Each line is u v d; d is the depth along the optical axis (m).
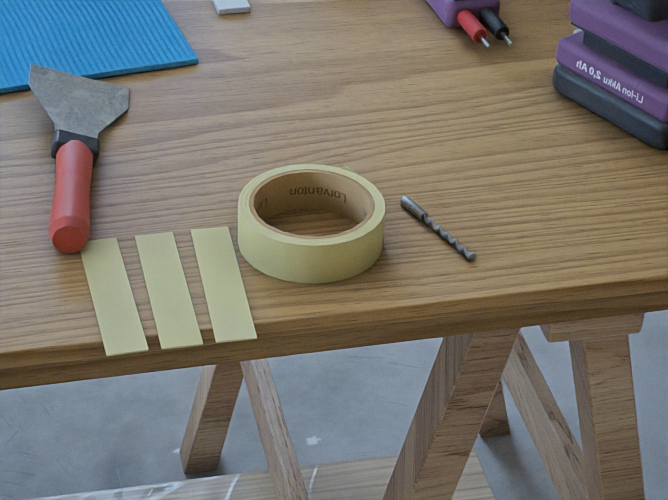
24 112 1.180
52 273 1.019
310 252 1.006
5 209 1.076
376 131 1.176
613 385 1.262
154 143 1.151
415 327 1.034
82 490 1.941
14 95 1.200
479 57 1.275
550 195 1.114
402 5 1.344
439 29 1.311
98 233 1.057
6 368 0.977
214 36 1.287
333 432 2.042
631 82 1.162
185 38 1.271
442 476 1.279
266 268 1.024
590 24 1.179
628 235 1.078
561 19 1.334
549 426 1.658
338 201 1.081
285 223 1.075
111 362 0.993
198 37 1.285
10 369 0.978
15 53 1.241
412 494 1.284
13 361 0.959
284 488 1.576
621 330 1.122
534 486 1.975
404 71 1.251
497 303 1.021
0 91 1.198
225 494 1.756
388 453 2.014
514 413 2.085
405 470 1.298
